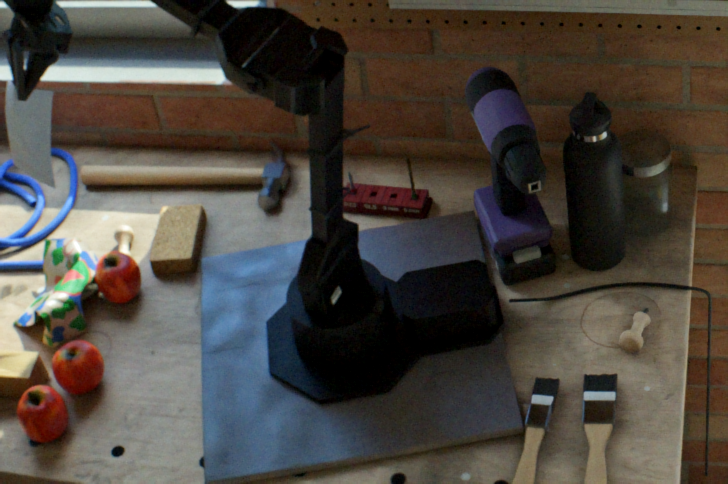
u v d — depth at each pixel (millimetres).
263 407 1506
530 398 1547
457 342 1584
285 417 1496
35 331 1596
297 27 1331
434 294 1583
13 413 1489
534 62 1772
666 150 1711
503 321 1612
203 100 1833
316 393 1515
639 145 1718
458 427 1496
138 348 1584
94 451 1455
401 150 1881
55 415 1438
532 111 1825
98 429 1481
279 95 1278
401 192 1789
